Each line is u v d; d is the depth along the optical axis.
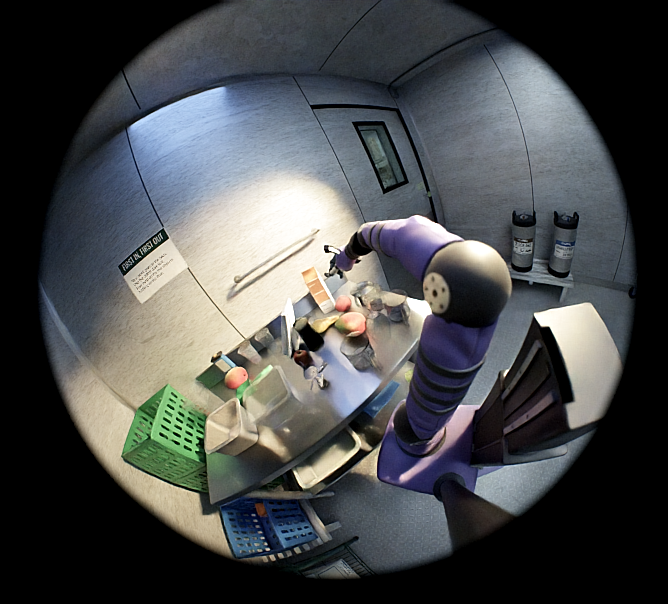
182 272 0.572
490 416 0.204
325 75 0.711
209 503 0.286
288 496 0.357
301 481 0.453
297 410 0.426
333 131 0.876
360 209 1.083
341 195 0.951
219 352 0.629
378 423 0.705
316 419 0.382
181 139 0.442
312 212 0.871
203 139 0.500
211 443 0.299
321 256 0.943
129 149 0.300
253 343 0.765
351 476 0.640
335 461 0.587
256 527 0.275
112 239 0.352
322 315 0.834
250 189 0.680
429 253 0.170
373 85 0.930
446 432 0.324
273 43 0.329
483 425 0.230
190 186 0.528
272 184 0.731
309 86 0.687
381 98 0.996
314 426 0.364
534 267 0.984
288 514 0.328
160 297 0.522
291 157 0.751
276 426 0.393
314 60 0.544
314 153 0.812
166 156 0.426
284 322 0.590
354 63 0.648
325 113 0.820
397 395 0.801
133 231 0.413
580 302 0.576
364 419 0.754
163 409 0.371
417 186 1.416
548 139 0.446
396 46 0.489
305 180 0.817
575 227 0.491
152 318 0.502
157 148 0.388
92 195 0.234
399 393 0.806
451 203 1.546
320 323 0.693
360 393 0.408
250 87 0.525
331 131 0.869
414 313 0.575
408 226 0.214
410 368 0.910
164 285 0.528
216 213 0.618
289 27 0.256
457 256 0.132
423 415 0.199
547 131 0.413
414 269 0.195
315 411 0.406
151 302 0.497
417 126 1.259
